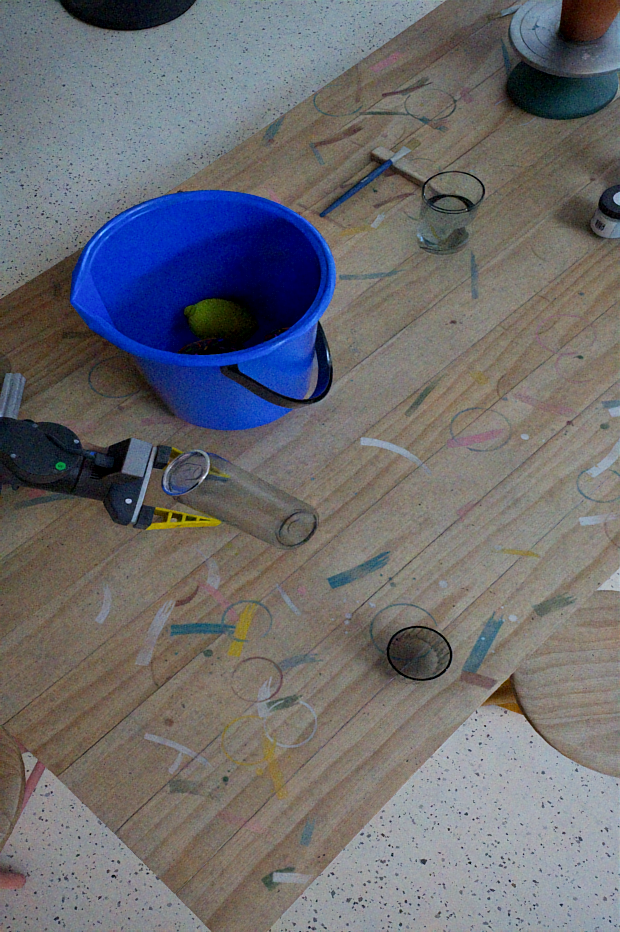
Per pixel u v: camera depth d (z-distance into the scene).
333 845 0.899
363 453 1.103
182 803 0.920
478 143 1.345
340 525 1.058
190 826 0.910
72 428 1.131
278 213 0.958
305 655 0.986
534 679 1.253
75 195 2.294
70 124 2.407
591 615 1.295
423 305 1.209
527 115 1.366
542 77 1.353
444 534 1.049
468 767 1.619
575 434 1.108
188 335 1.187
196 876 0.890
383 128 1.363
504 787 1.603
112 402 1.148
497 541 1.043
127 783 0.930
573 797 1.595
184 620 1.007
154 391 1.081
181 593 1.023
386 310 1.207
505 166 1.321
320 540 1.049
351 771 0.929
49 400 1.151
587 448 1.099
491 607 1.006
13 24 2.581
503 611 1.004
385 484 1.082
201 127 2.395
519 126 1.356
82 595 1.025
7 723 0.961
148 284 1.065
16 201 2.287
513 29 1.291
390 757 0.934
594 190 1.294
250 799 0.919
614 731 1.222
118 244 0.971
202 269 1.091
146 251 1.017
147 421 1.133
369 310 1.207
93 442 1.120
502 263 1.239
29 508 1.079
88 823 1.595
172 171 2.326
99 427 1.130
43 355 1.185
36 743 0.951
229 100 2.438
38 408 1.146
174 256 1.051
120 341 0.880
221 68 2.493
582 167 1.315
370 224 1.278
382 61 1.427
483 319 1.195
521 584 1.018
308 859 0.894
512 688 1.259
